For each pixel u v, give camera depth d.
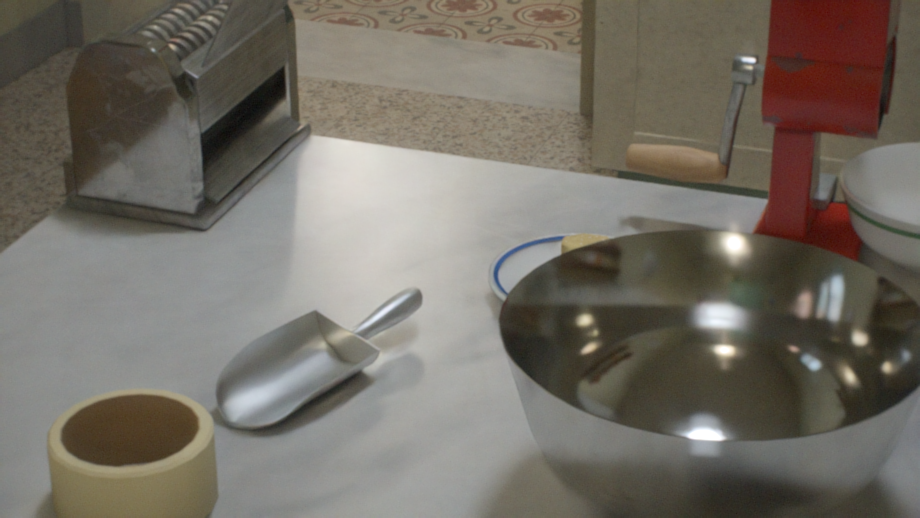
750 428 1.159
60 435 1.092
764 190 3.127
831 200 1.471
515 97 3.761
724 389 1.172
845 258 1.138
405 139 3.579
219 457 1.160
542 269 1.132
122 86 1.404
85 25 3.981
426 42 4.035
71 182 1.504
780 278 1.165
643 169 1.421
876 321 1.119
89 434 1.129
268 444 1.173
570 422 1.000
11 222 3.269
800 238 1.395
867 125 1.321
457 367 1.255
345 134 3.601
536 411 1.030
